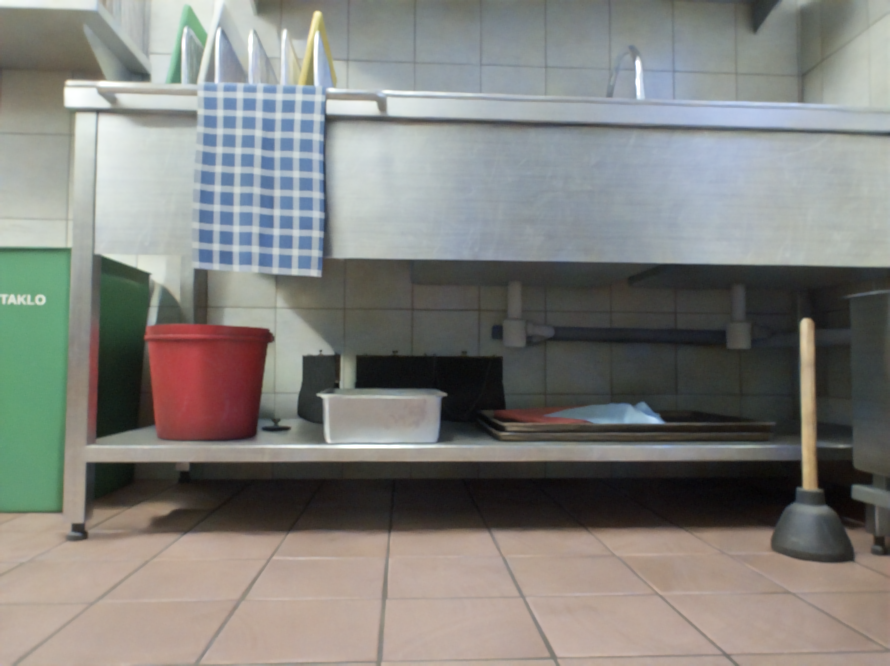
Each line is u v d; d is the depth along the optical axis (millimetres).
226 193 1213
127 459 1269
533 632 847
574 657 777
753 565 1138
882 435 1163
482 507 1596
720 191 1369
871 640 832
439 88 2036
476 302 2013
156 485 1851
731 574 1086
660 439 1404
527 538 1305
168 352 1351
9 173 1947
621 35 2079
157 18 1994
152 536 1305
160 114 1307
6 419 1491
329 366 1734
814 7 2047
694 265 1476
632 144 1362
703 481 1969
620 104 1343
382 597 974
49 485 1496
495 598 970
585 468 2010
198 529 1360
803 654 786
